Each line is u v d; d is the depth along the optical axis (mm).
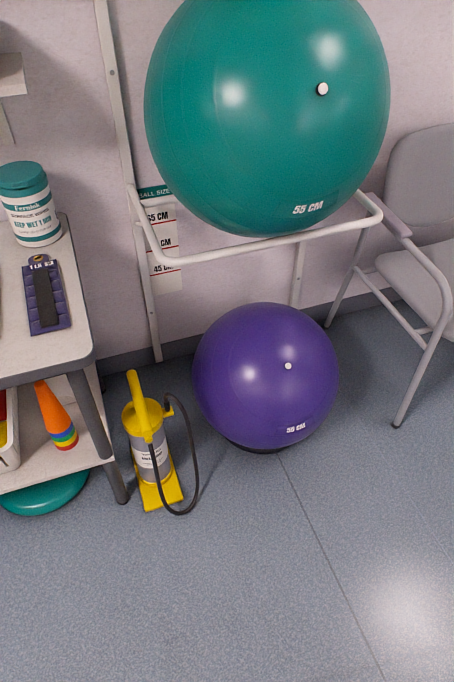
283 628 1263
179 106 865
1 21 1002
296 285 1855
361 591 1325
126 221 1435
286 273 1824
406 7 1264
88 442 1326
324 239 1764
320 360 1373
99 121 1208
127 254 1520
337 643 1238
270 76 792
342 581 1343
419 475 1571
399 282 1556
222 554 1398
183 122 871
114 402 1791
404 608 1294
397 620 1274
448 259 1658
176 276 1647
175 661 1213
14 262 1159
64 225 1274
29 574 1363
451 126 1481
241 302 1854
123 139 1236
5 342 967
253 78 796
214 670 1199
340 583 1340
